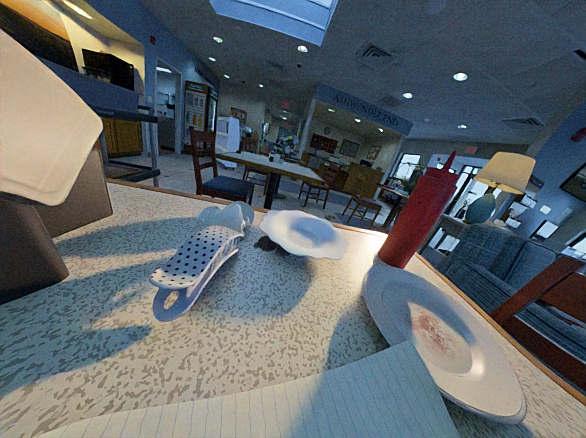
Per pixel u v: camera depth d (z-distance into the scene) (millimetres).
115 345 85
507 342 168
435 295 200
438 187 205
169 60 2952
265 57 3171
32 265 86
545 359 249
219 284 150
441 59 1774
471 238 886
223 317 123
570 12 1023
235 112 5962
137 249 156
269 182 1393
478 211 1068
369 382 104
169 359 89
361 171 5083
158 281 94
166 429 63
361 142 6822
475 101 2280
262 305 143
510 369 116
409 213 239
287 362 107
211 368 92
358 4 1436
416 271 278
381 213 4205
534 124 2110
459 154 4222
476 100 2244
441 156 5178
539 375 135
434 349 135
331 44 2251
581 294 233
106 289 111
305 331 131
